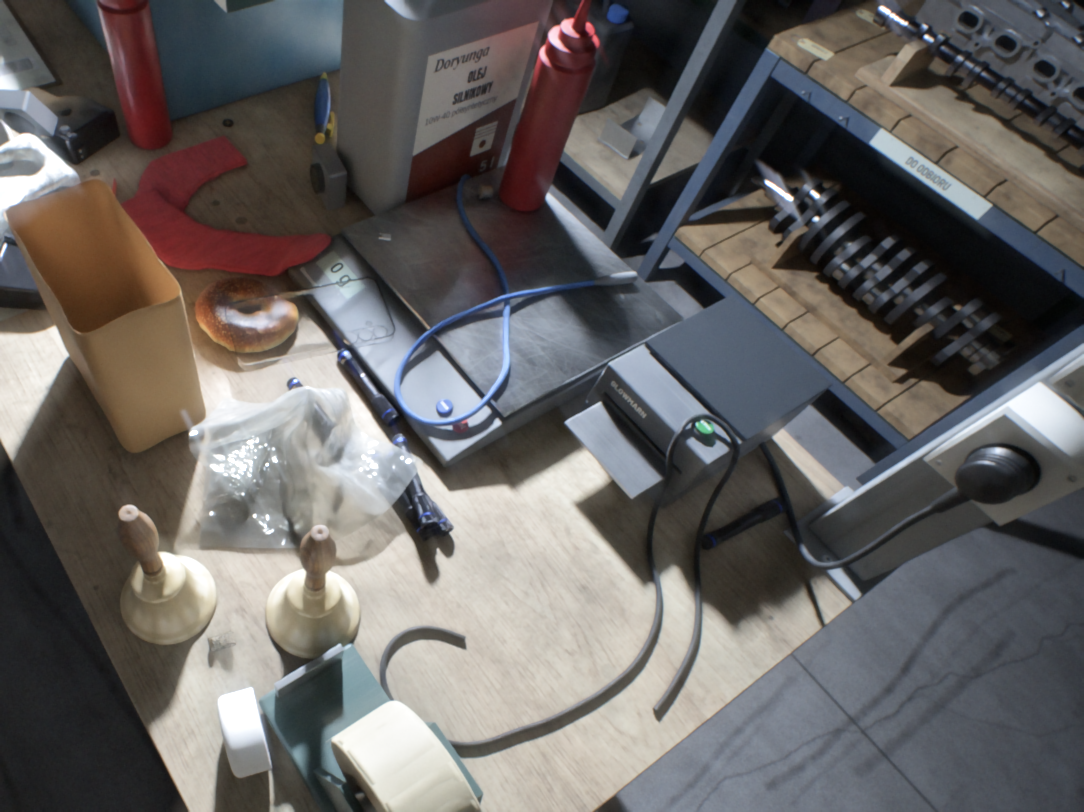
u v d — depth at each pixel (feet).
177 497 2.037
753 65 8.383
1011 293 6.811
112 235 1.999
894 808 4.475
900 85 4.341
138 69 2.447
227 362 2.276
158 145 2.721
